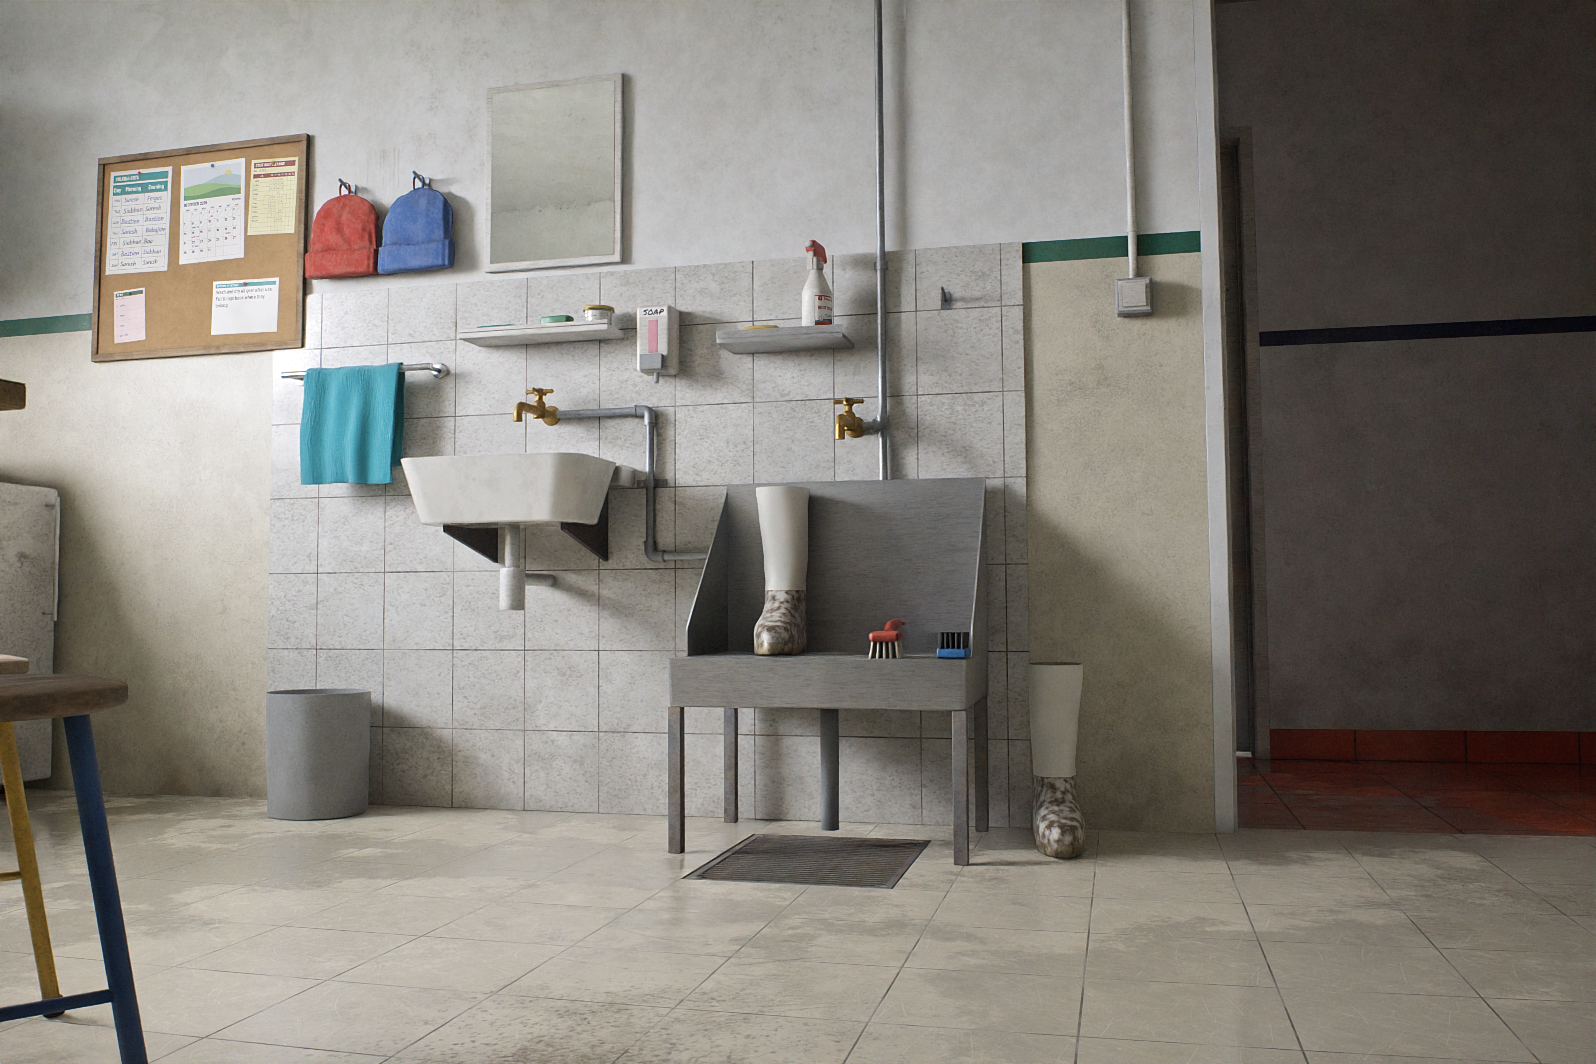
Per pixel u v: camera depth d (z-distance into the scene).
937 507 3.011
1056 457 2.993
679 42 3.279
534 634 3.273
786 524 2.960
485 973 1.798
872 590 3.037
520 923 2.086
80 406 3.666
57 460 3.675
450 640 3.329
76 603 3.632
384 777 3.353
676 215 3.254
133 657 3.574
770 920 2.101
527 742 3.261
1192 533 2.910
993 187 3.063
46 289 3.719
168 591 3.558
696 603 2.890
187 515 3.556
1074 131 3.024
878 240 3.088
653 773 3.176
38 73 3.773
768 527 2.972
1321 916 2.086
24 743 3.479
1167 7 2.987
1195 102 2.960
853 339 3.115
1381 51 4.236
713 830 2.954
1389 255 4.197
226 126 3.598
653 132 3.282
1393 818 3.024
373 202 3.468
